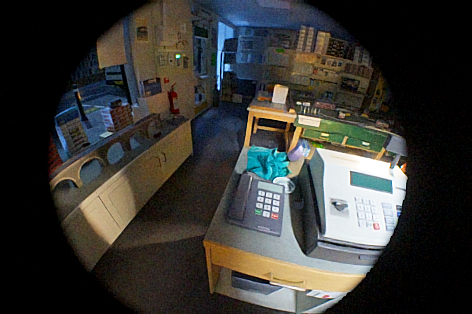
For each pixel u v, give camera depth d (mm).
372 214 401
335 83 3532
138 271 1112
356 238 367
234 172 759
